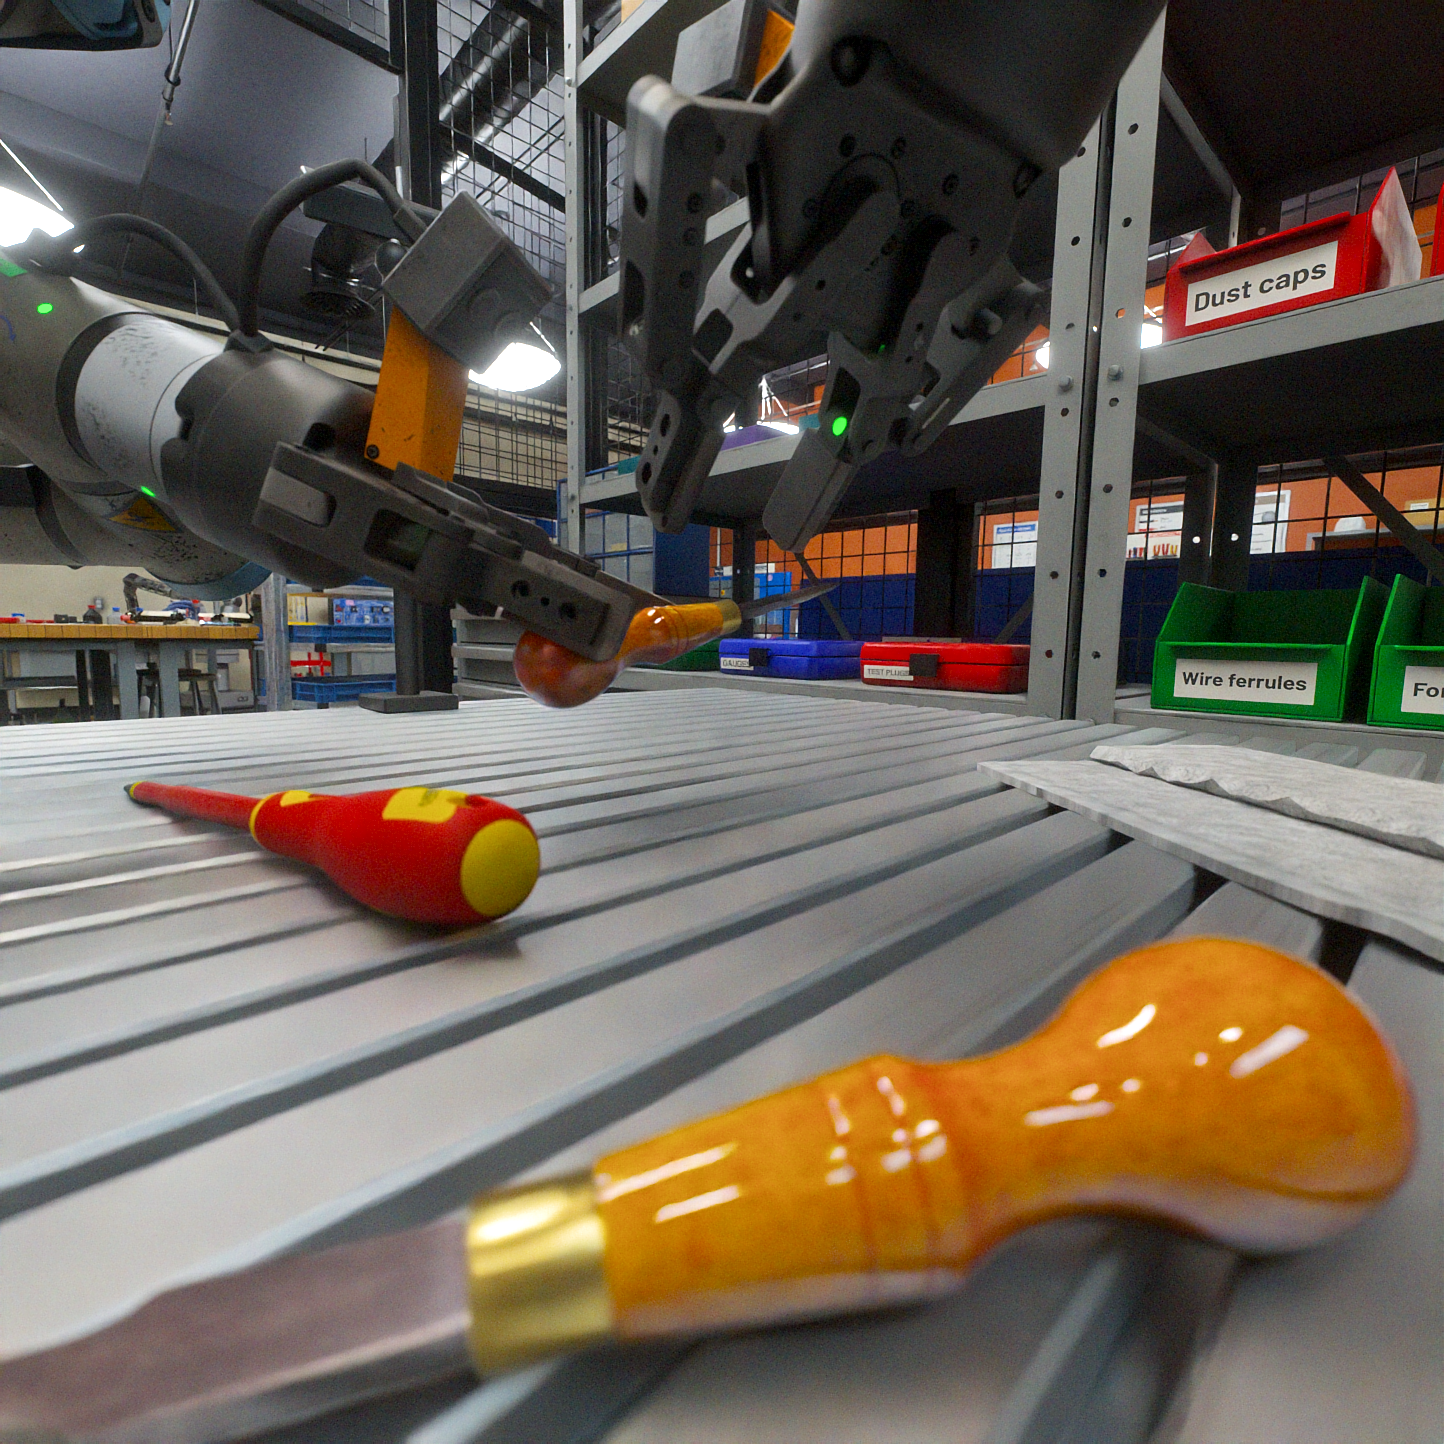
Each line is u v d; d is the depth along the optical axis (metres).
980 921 0.193
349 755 0.387
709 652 1.247
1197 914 0.180
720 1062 0.128
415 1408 0.063
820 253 0.180
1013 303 0.224
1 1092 0.105
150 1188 0.088
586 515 1.777
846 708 0.683
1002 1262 0.079
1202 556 0.987
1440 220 0.530
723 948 0.157
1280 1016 0.075
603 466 2.039
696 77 0.228
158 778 0.321
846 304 0.200
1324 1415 0.064
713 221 1.031
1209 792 0.302
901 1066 0.075
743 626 1.666
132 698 2.639
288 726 0.495
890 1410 0.064
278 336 8.151
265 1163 0.092
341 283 5.664
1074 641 0.726
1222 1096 0.072
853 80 0.163
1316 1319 0.073
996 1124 0.072
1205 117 0.799
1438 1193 0.090
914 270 0.196
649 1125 0.100
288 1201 0.086
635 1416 0.063
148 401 0.248
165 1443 0.056
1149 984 0.081
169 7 0.300
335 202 0.541
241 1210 0.084
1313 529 6.435
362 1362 0.059
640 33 1.163
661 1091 0.119
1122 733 0.544
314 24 1.523
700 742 0.450
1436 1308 0.074
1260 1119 0.070
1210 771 0.305
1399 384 0.728
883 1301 0.067
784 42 0.205
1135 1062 0.075
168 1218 0.083
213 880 0.194
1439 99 0.785
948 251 0.191
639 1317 0.063
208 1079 0.109
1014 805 0.294
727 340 0.214
